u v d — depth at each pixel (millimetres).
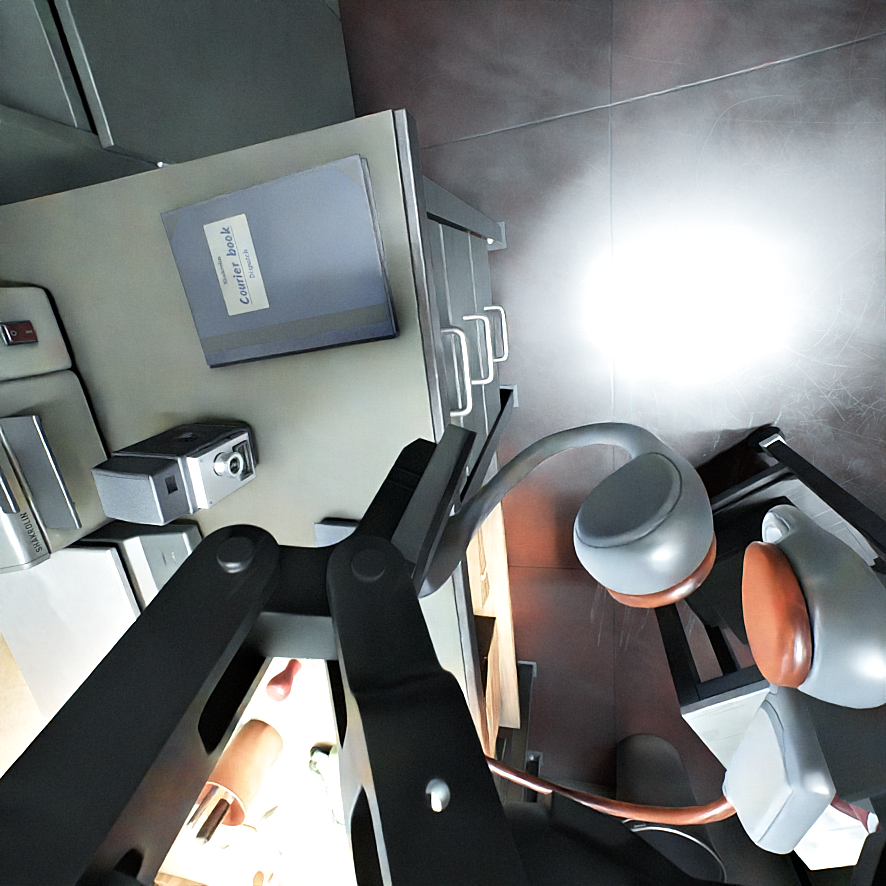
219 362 477
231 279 443
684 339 1104
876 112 899
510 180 1092
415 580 81
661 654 1394
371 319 419
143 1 535
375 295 411
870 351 1019
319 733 654
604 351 1160
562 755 1626
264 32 747
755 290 1036
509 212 1115
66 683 653
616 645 1425
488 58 1026
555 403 1235
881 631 72
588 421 1227
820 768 98
